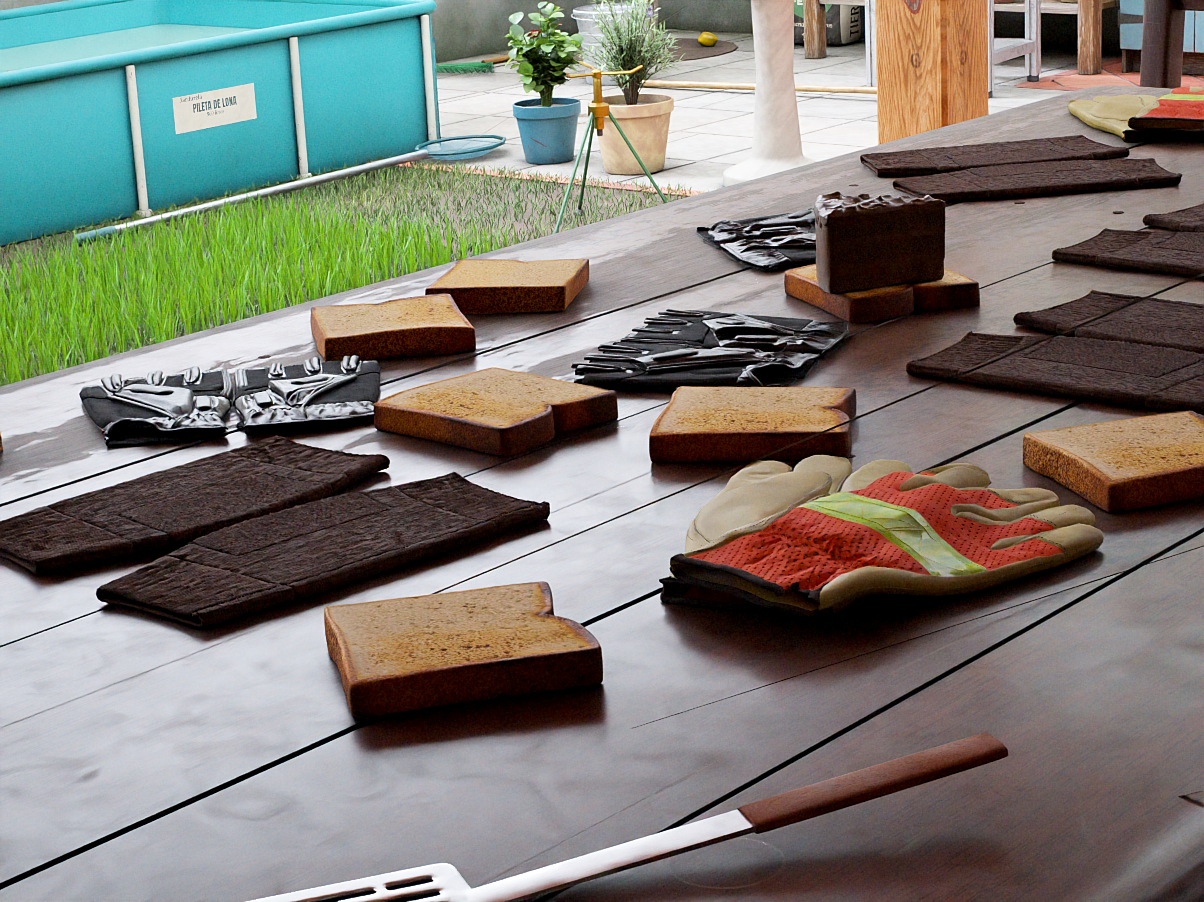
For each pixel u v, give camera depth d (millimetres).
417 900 1060
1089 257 2164
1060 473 1572
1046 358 1837
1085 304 1999
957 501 1469
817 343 1913
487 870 1089
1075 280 2114
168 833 1141
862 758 1184
